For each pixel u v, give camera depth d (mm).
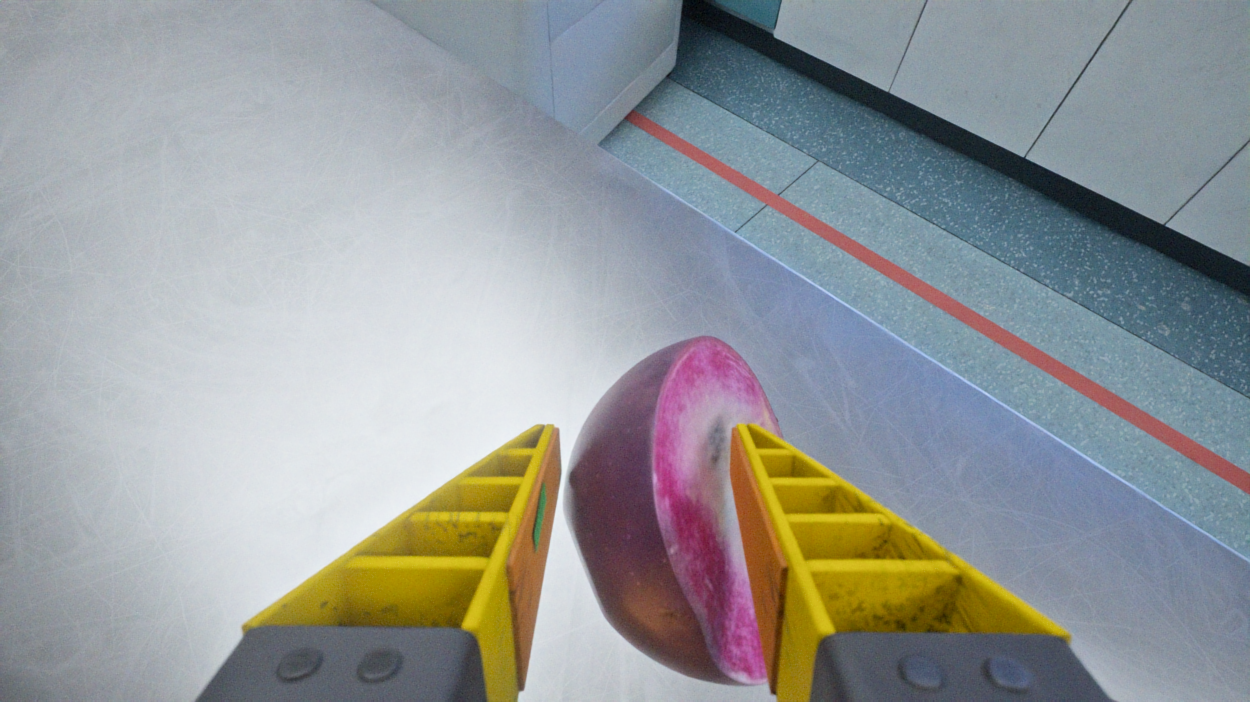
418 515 105
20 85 434
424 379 314
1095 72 1450
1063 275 1581
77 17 482
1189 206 1481
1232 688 247
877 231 1648
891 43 1723
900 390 318
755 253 367
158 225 365
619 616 135
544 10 1294
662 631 128
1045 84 1532
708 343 161
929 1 1597
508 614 95
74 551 263
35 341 319
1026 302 1529
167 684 237
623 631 138
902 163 1802
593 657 246
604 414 141
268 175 391
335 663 73
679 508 129
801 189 1729
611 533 128
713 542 137
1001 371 1415
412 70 457
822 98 1962
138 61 453
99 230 362
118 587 255
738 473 134
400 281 348
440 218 375
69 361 313
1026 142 1640
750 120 1891
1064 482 293
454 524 104
